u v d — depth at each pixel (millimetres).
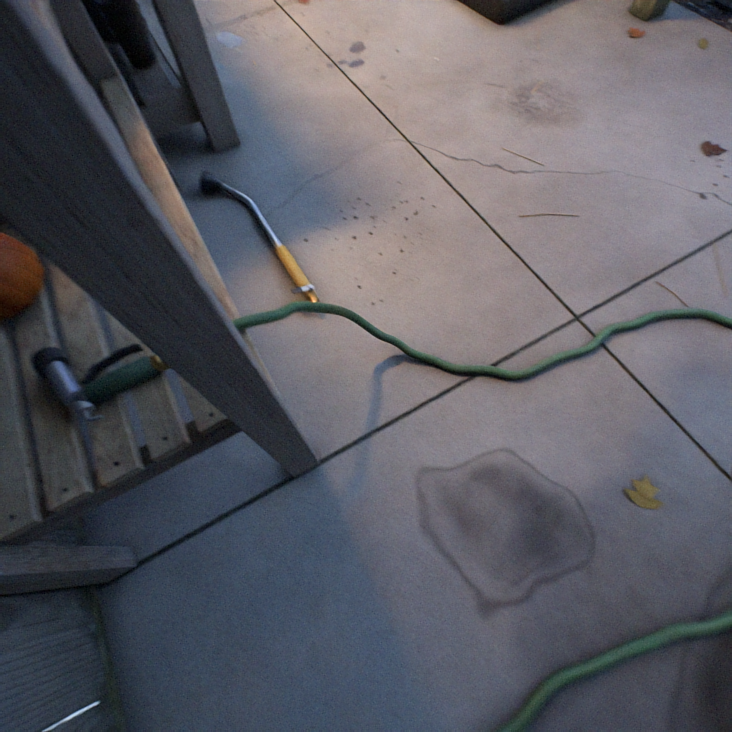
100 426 545
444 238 1063
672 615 683
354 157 1218
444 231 1074
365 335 949
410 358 917
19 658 540
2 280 569
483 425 841
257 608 719
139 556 767
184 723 654
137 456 531
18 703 510
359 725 642
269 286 1026
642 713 630
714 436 807
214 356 343
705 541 728
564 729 627
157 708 665
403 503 783
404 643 685
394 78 1379
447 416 853
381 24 1531
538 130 1227
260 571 745
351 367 915
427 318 960
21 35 137
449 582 721
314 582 732
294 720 649
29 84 148
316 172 1198
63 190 182
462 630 689
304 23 1564
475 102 1300
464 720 638
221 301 624
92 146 174
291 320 978
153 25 1231
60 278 661
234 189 1160
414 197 1133
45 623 604
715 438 805
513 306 962
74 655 625
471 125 1253
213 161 1244
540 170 1153
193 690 673
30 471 531
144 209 208
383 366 912
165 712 662
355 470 815
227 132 1225
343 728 641
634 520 749
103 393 540
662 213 1061
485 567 728
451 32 1483
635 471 786
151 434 537
